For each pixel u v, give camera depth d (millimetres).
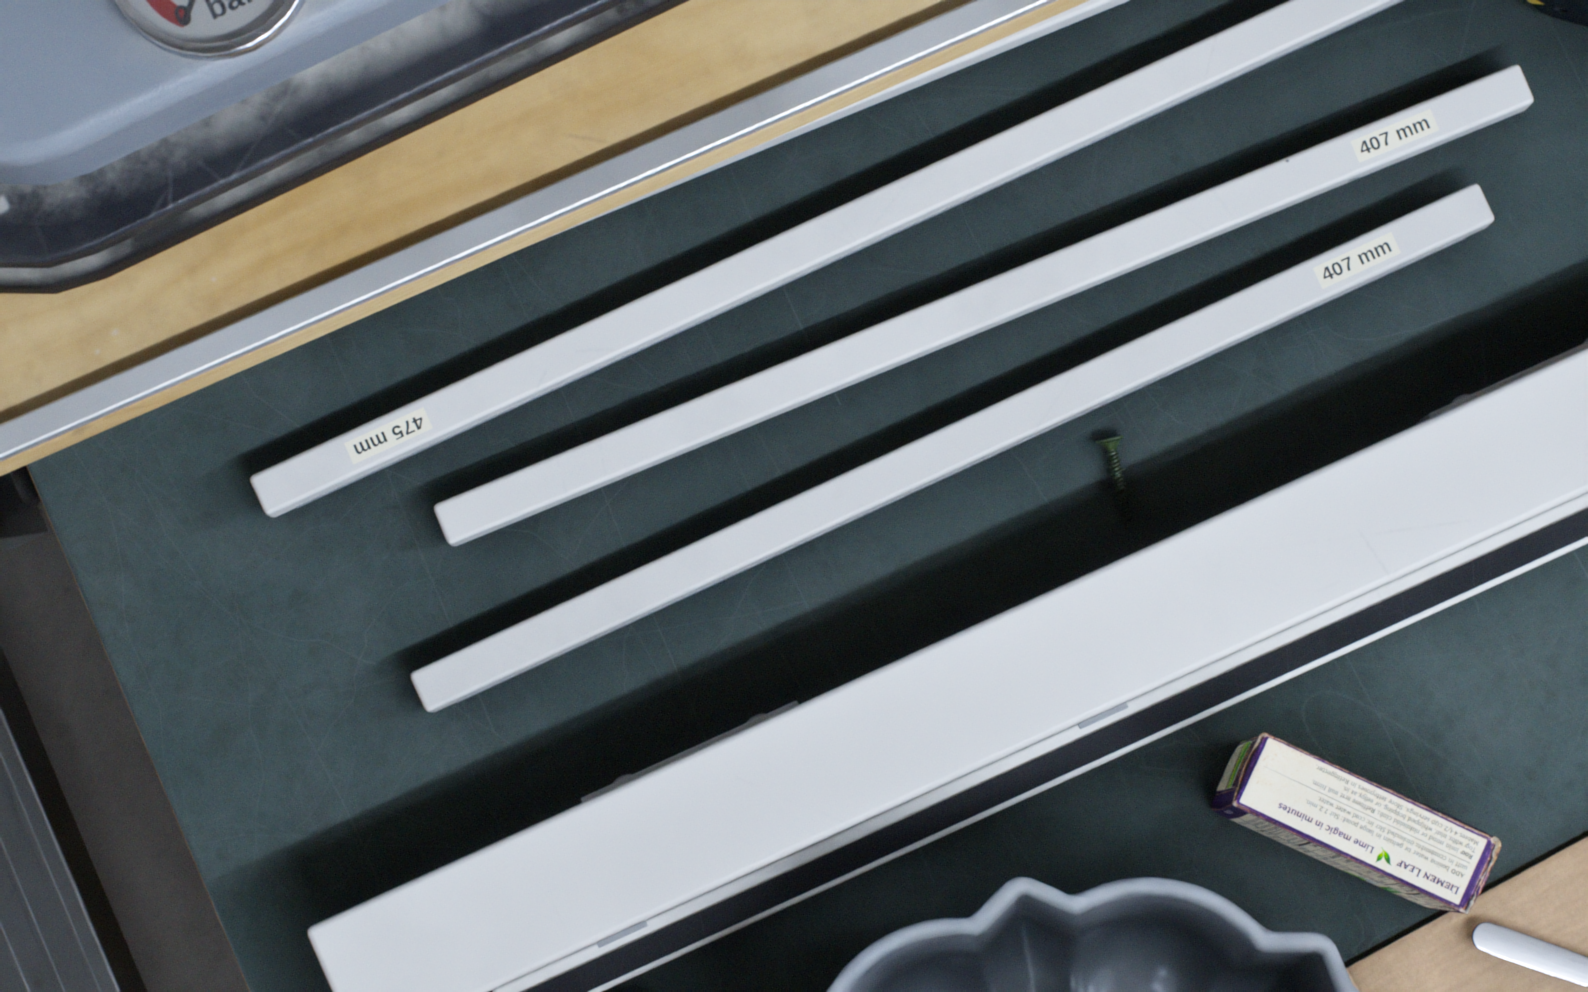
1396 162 1453
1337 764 1443
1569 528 1433
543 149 1047
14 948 2063
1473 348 1455
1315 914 1439
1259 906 1439
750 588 1449
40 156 988
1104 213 1459
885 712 1385
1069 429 1453
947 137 1461
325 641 1448
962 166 1440
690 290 1437
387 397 1455
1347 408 1453
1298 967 1379
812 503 1431
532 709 1446
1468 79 1462
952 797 1427
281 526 1451
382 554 1450
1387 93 1462
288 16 982
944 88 1463
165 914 2298
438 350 1456
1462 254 1457
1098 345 1455
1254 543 1389
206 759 1445
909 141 1461
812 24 1049
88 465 1453
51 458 1454
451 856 1442
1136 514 1450
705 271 1438
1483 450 1391
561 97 1048
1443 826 1370
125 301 1045
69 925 2046
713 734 1445
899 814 1429
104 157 1009
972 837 1442
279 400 1455
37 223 1022
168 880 2299
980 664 1386
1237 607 1388
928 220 1459
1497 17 1464
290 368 1456
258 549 1451
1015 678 1386
